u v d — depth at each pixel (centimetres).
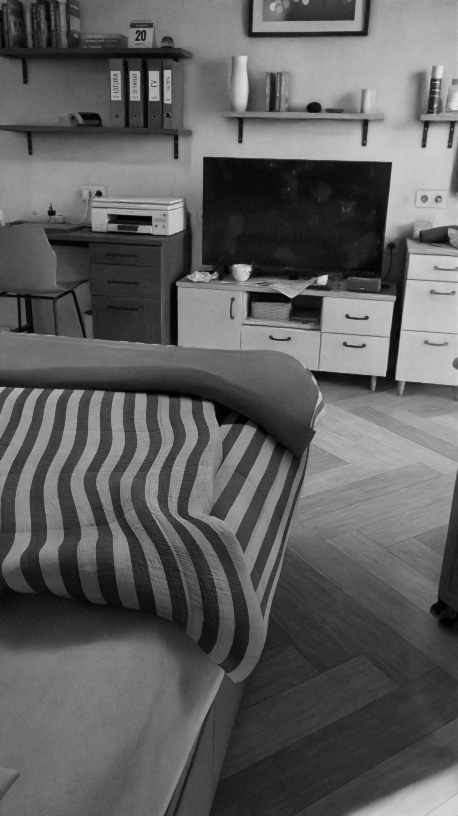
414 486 260.9
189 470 118.2
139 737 78.0
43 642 88.7
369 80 348.2
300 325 358.1
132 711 78.9
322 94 355.1
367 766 141.5
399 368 349.2
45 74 382.0
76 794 67.7
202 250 374.5
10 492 114.5
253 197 359.1
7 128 369.3
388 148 357.0
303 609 189.4
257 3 346.2
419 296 335.0
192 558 95.1
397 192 363.3
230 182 359.0
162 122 353.6
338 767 141.1
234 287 355.5
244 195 359.7
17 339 203.8
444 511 243.2
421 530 230.6
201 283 358.9
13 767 70.3
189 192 386.9
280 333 358.7
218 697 121.9
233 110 356.0
